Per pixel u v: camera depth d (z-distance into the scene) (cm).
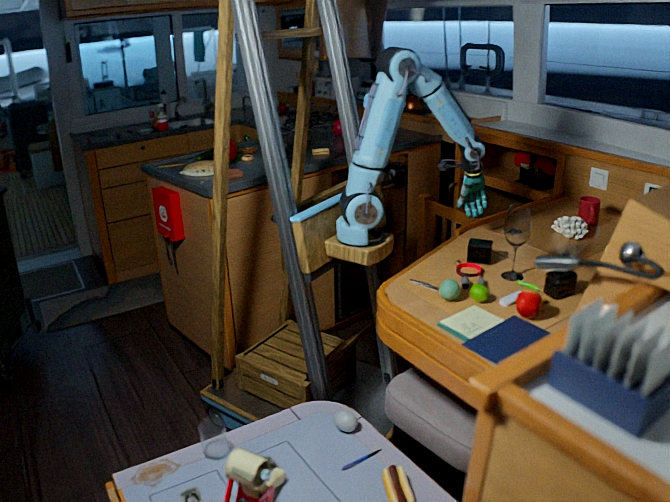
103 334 288.4
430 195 289.8
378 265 196.1
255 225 226.2
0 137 721.4
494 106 291.5
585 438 64.4
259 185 222.0
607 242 176.8
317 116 338.4
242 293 231.7
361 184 153.6
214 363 207.3
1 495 180.3
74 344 279.4
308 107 195.4
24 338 286.1
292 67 432.4
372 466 141.8
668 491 54.5
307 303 164.8
